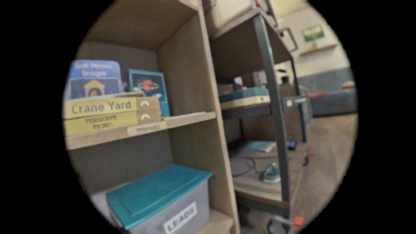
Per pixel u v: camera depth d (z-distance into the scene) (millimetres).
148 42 475
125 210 246
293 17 2801
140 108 241
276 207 335
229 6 358
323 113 2065
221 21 389
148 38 450
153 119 255
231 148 870
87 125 174
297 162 515
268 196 354
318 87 2557
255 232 381
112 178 381
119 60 439
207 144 406
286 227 313
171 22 392
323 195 450
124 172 412
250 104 421
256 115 349
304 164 732
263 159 623
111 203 271
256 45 487
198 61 389
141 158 462
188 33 403
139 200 280
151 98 260
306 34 2693
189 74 423
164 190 317
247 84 1018
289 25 2905
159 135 526
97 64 318
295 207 445
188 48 411
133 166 437
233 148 890
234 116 395
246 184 442
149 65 527
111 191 334
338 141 945
